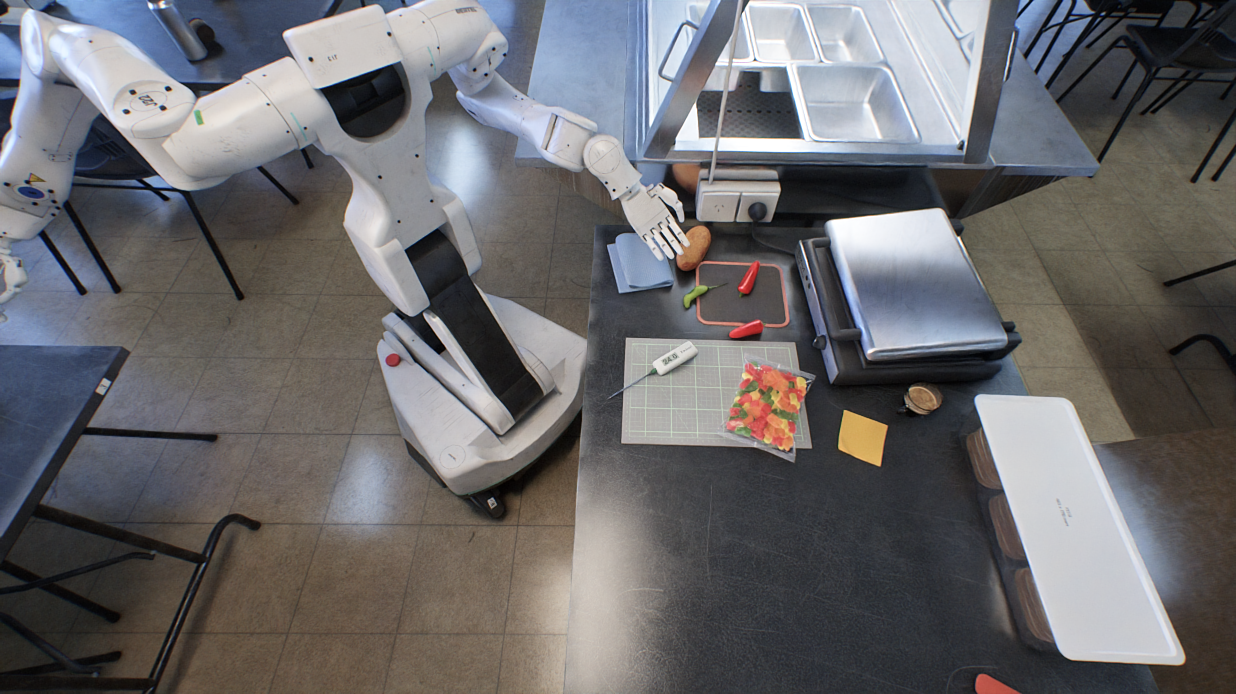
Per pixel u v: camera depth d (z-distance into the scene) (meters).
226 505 1.655
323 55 0.674
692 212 1.304
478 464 1.355
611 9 1.576
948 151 1.173
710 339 1.126
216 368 1.917
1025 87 1.392
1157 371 1.979
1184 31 2.423
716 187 1.204
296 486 1.691
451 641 1.466
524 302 2.102
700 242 1.200
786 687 0.791
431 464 1.466
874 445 0.999
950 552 0.900
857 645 0.823
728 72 0.994
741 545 0.900
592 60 1.426
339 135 0.774
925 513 0.935
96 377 1.052
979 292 1.003
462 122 2.716
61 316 2.028
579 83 1.368
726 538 0.906
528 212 2.374
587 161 0.999
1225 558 1.191
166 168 0.685
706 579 0.870
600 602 0.849
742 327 1.110
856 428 1.017
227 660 1.433
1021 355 2.007
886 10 1.555
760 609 0.848
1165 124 2.809
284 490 1.683
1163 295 2.177
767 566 0.883
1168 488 1.276
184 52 1.625
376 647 1.455
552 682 1.419
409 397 1.444
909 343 0.961
